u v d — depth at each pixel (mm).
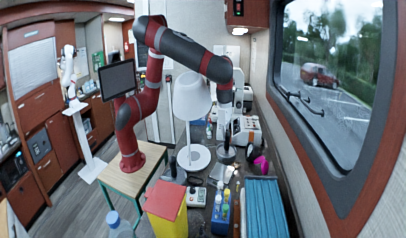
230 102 708
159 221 321
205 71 535
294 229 377
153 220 328
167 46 524
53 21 1203
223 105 693
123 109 732
